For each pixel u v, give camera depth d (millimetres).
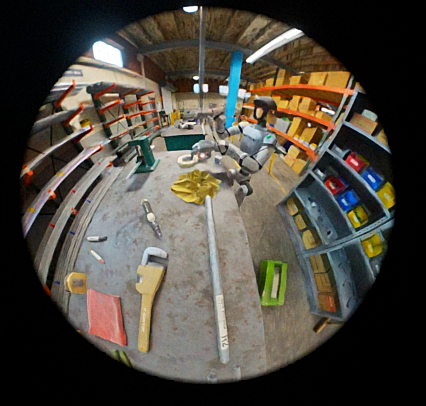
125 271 188
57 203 462
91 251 182
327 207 738
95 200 1119
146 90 1834
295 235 974
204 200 390
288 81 1435
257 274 799
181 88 6495
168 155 642
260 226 1202
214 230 288
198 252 261
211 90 6967
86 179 982
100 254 195
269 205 1445
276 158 2785
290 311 417
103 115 1107
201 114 381
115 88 882
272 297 590
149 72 2114
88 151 905
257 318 122
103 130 1356
